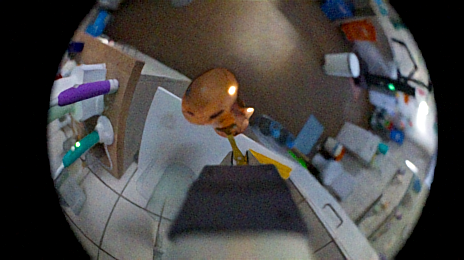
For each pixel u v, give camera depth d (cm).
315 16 73.0
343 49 96.9
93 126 12.3
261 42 83.4
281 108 113.7
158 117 22.2
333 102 127.5
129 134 23.0
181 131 24.9
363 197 85.1
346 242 14.5
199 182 7.5
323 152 161.9
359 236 19.5
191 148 27.1
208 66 83.9
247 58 87.8
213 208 5.3
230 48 81.3
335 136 156.1
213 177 8.4
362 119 170.5
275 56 91.1
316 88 113.3
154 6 38.7
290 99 112.0
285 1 63.0
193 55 76.8
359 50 89.1
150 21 47.2
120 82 12.8
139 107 23.6
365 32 42.9
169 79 35.1
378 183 71.0
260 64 92.1
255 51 86.3
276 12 70.0
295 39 86.0
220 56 82.5
